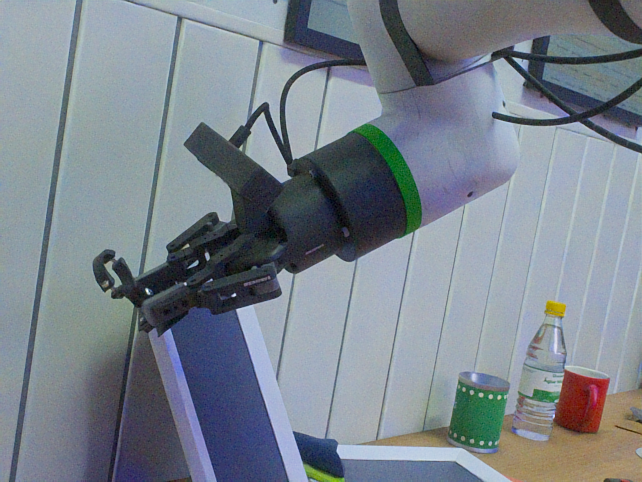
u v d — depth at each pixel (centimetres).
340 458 109.1
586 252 170.0
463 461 119.3
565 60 70.8
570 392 154.0
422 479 110.9
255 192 67.9
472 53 71.3
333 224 75.4
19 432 87.9
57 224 86.0
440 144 76.8
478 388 131.4
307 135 108.7
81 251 88.5
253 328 101.6
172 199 95.6
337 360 121.3
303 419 118.4
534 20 62.2
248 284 71.1
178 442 102.9
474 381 138.4
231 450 90.7
